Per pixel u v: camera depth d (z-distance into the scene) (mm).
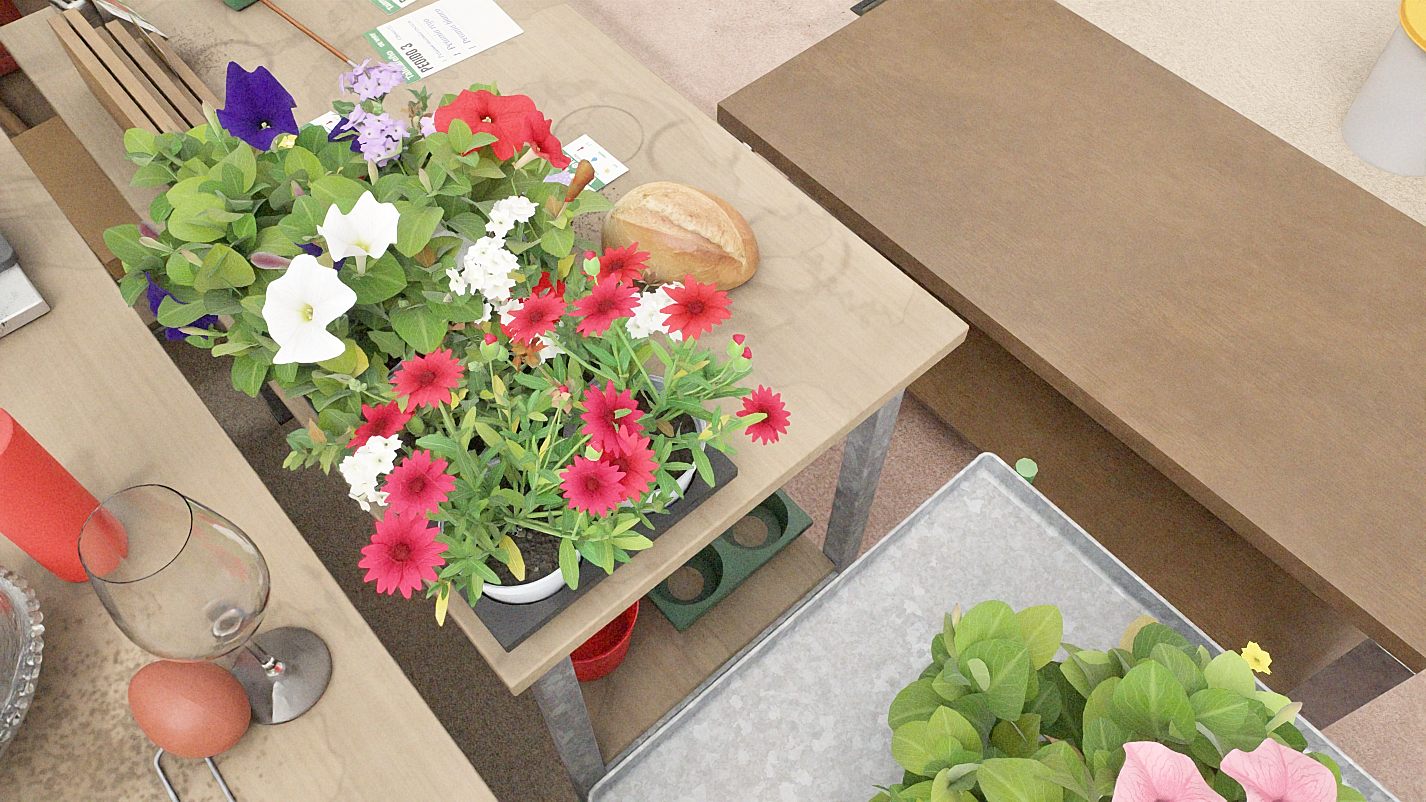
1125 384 1388
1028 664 748
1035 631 813
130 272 840
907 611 988
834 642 971
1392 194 2186
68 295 924
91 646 755
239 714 695
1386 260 1507
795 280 1019
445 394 657
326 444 762
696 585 1386
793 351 974
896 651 967
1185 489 1342
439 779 709
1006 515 1042
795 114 1655
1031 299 1463
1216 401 1375
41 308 905
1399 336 1435
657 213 959
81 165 1814
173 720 673
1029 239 1521
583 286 828
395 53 1186
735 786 902
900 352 974
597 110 1142
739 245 971
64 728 724
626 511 751
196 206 819
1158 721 706
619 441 696
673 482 744
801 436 925
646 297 823
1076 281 1481
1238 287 1478
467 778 709
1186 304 1461
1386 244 1523
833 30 2447
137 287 872
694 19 2463
